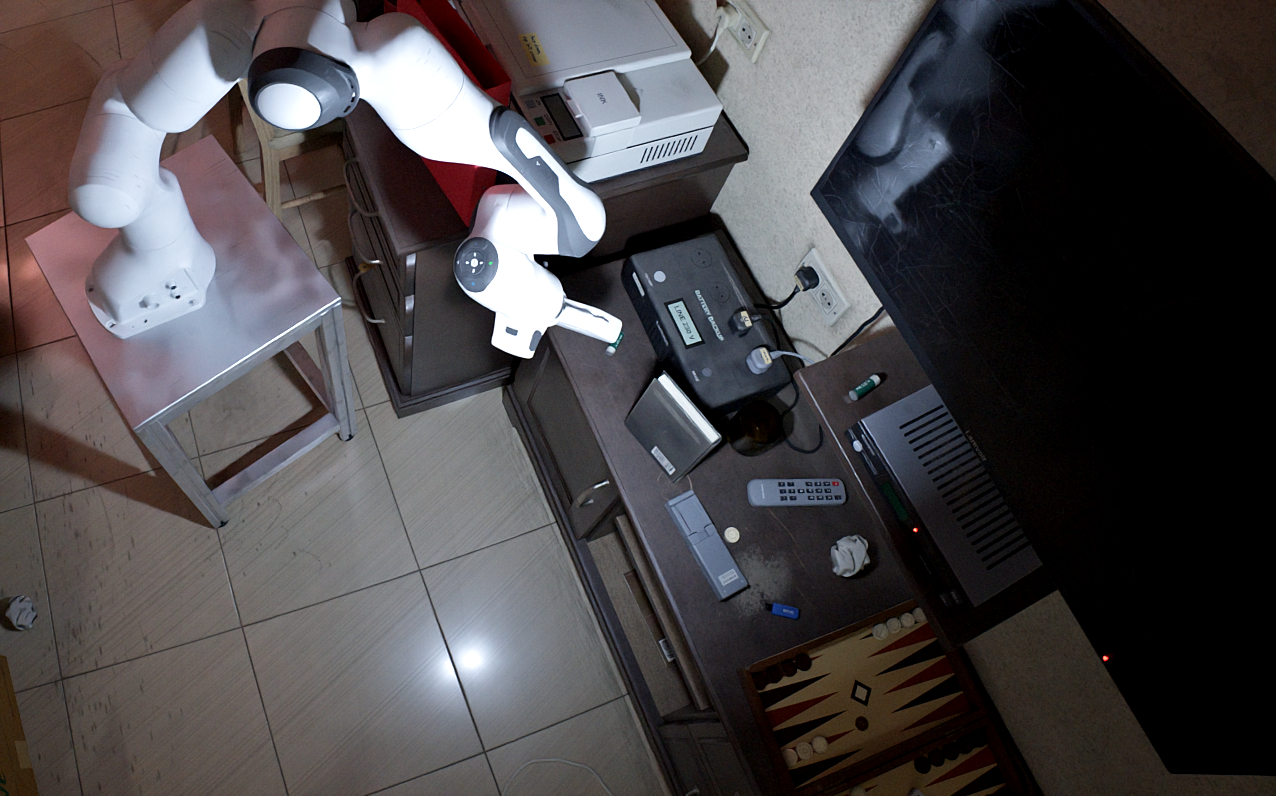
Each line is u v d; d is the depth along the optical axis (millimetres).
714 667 1174
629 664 1581
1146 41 735
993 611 914
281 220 2224
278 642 1664
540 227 1085
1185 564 619
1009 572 894
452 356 1781
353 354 2029
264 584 1727
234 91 2130
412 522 1817
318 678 1629
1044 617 1033
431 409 1962
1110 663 712
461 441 1923
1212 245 548
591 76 1309
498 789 1530
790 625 1209
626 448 1359
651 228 1598
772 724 1125
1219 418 569
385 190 1368
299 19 875
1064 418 715
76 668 1605
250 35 901
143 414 1227
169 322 1311
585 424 1468
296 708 1595
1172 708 653
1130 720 921
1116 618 697
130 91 956
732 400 1317
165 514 1795
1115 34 582
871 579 1248
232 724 1570
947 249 814
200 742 1548
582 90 1292
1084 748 1001
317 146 1860
